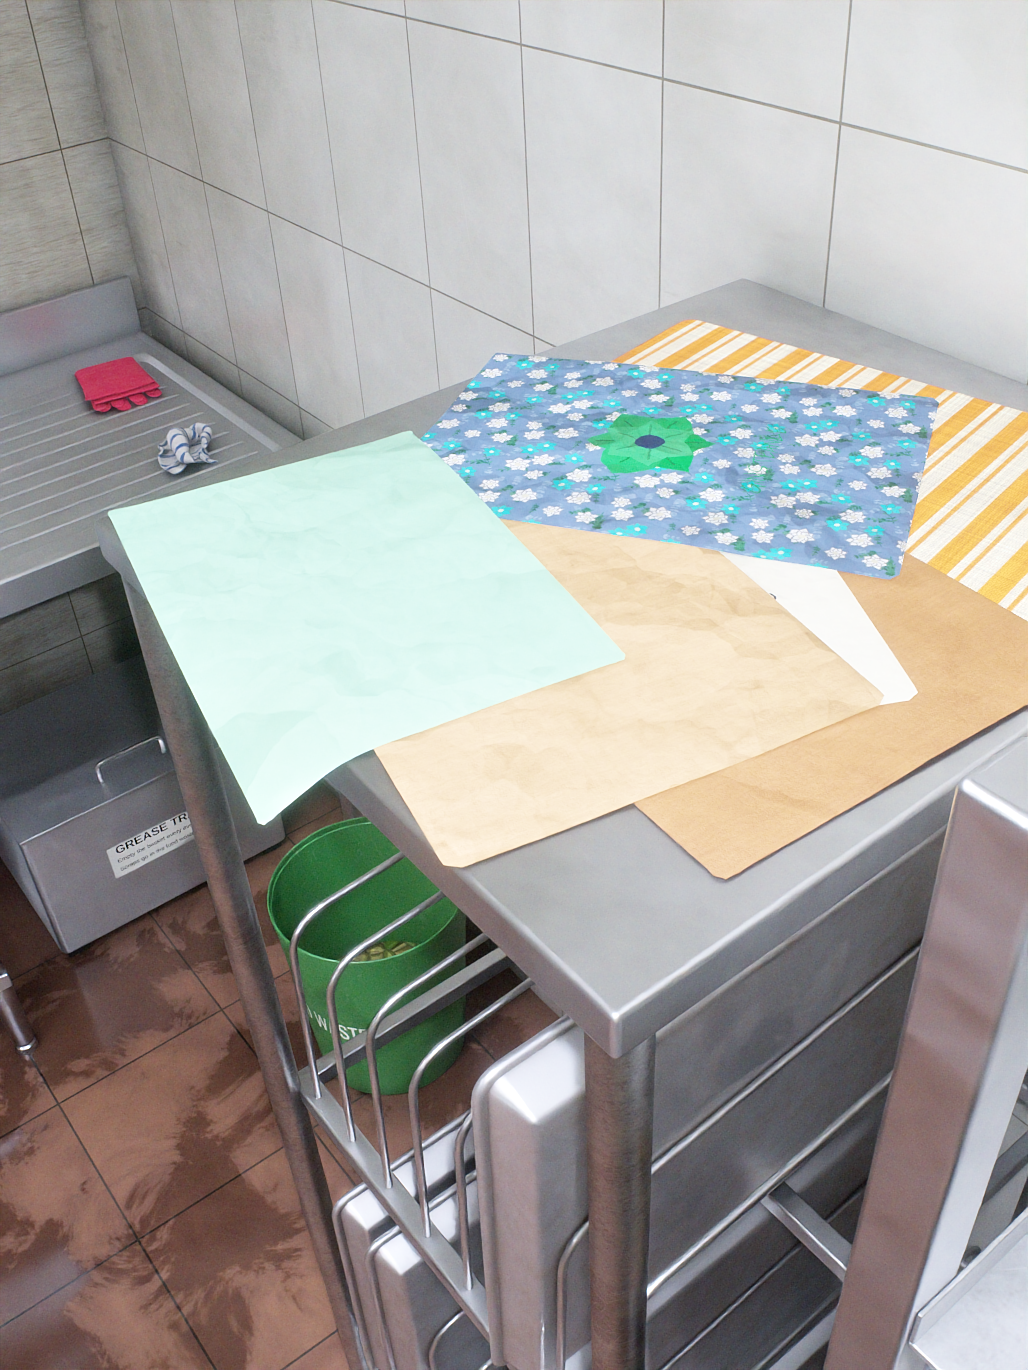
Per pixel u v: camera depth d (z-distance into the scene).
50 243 2.197
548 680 0.688
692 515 0.808
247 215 1.874
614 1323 0.710
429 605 0.749
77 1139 2.045
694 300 1.088
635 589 0.750
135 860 2.310
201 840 1.012
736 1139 0.977
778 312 1.061
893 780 0.620
